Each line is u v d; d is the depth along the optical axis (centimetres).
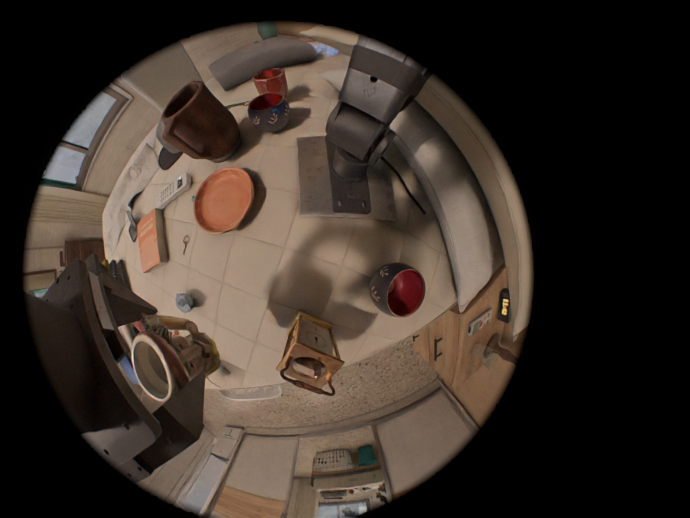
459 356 21.3
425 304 21.5
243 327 31.4
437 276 20.2
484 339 16.6
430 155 10.9
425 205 19.1
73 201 46.5
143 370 9.9
